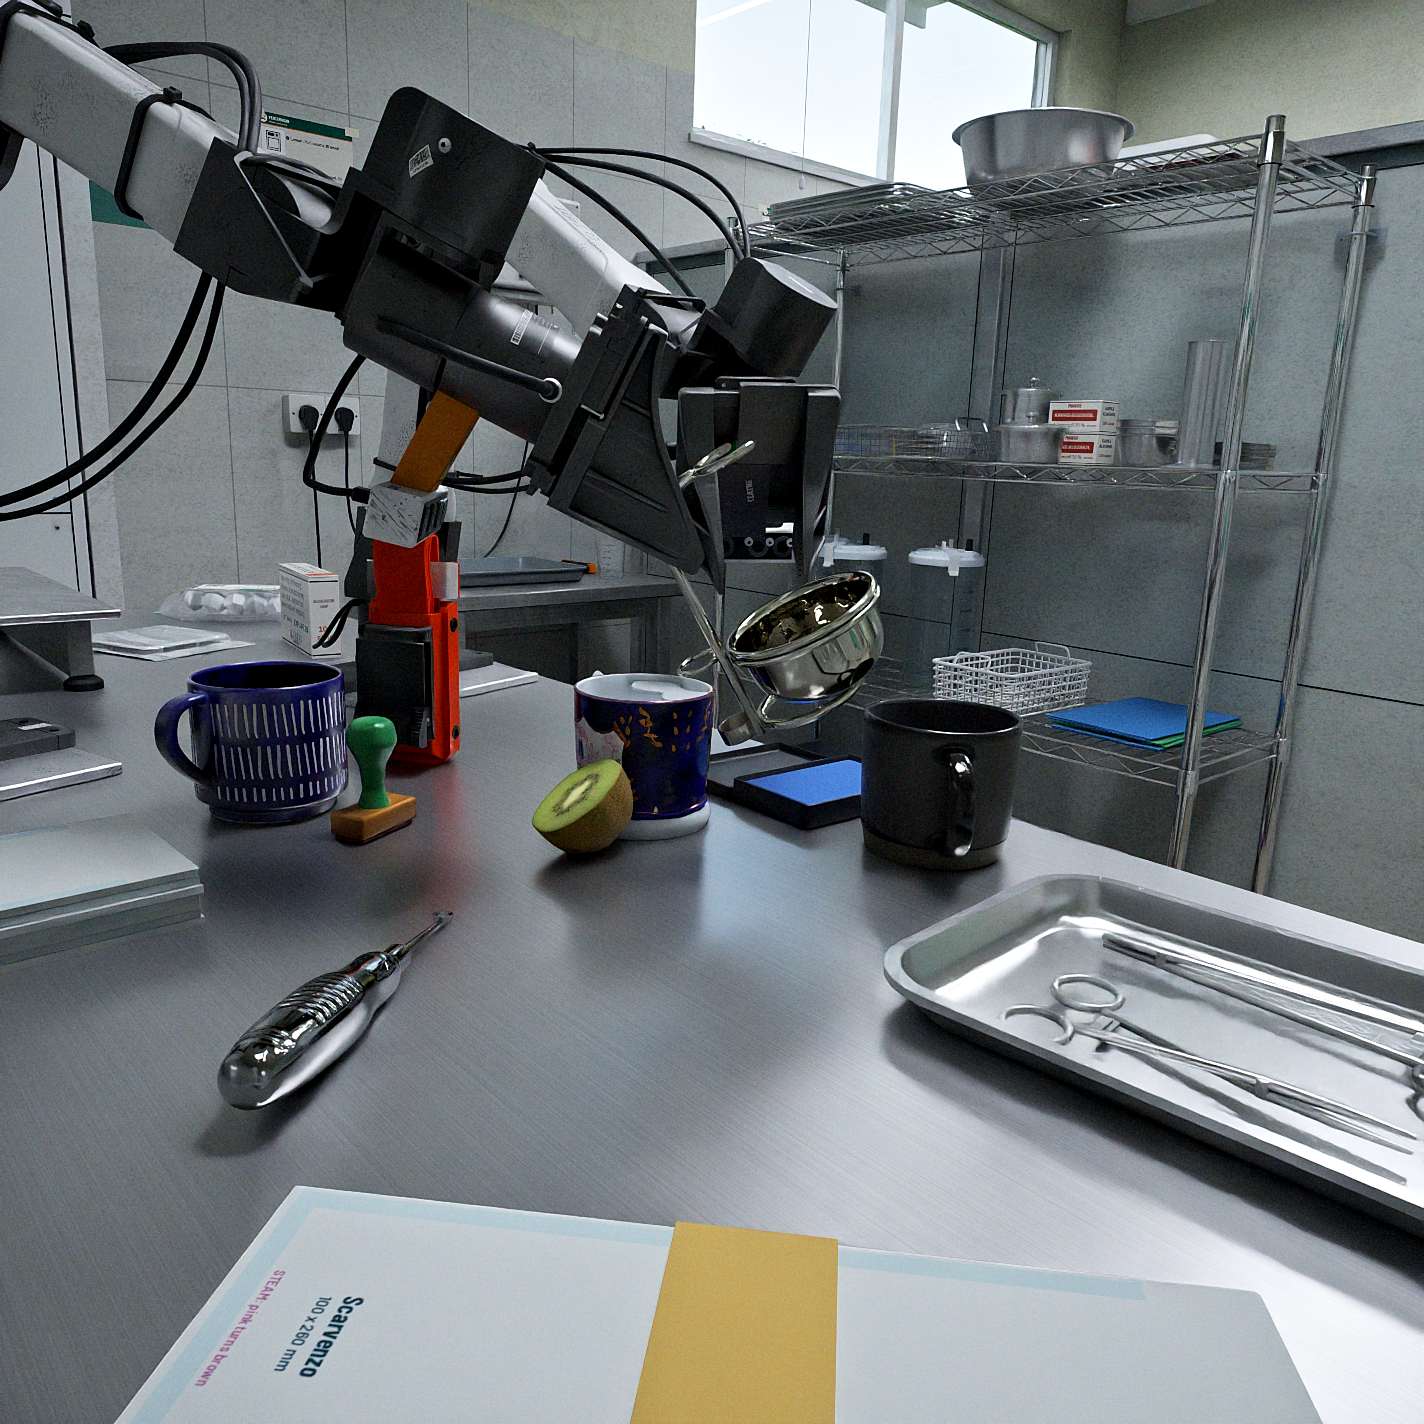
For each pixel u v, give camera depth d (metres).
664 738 0.644
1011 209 1.992
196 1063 0.408
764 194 3.335
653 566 3.213
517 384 0.500
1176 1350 0.270
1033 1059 0.414
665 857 0.630
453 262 0.915
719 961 0.504
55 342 1.677
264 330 2.478
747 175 3.279
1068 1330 0.276
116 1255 0.312
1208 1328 0.278
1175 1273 0.319
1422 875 1.830
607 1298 0.281
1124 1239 0.333
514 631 3.051
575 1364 0.260
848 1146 0.373
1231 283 1.937
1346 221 1.794
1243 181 1.763
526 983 0.477
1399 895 1.859
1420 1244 0.335
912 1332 0.273
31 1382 0.269
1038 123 1.814
